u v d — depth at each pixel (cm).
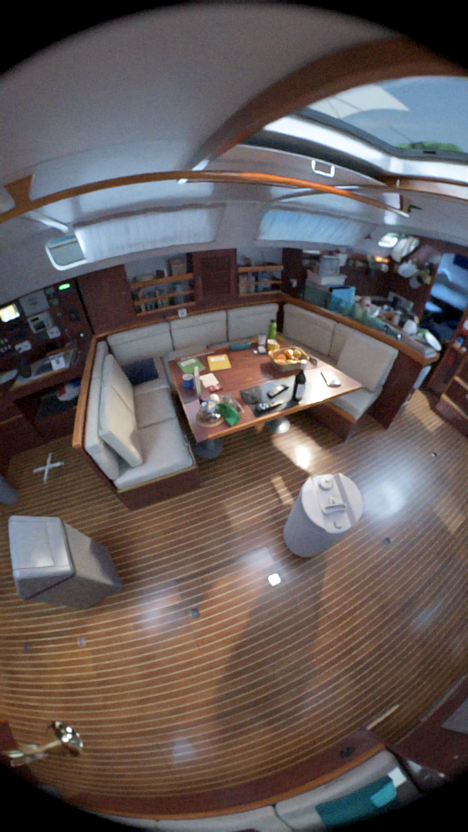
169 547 154.1
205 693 86.2
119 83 10.8
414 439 220.4
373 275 256.4
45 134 16.4
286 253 242.9
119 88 12.0
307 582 135.7
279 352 189.1
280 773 43.6
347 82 9.0
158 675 92.2
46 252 123.0
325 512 108.6
